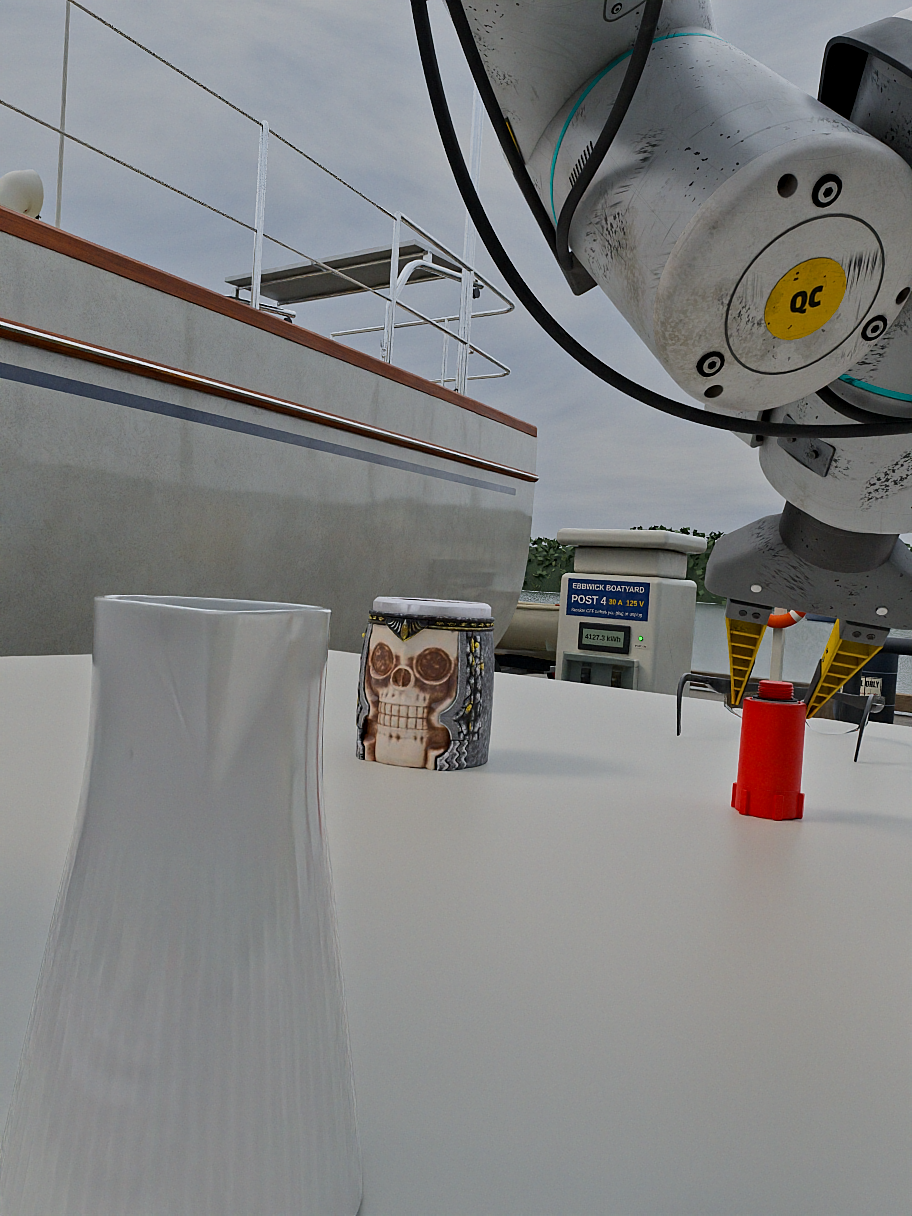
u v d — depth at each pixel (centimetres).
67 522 217.4
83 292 215.5
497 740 79.8
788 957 35.3
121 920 17.3
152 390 235.1
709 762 75.7
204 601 21.7
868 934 38.3
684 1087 25.5
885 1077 26.8
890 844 53.1
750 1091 25.5
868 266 32.8
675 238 31.6
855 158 30.1
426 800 56.6
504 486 427.4
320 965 18.9
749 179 30.0
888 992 32.7
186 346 243.8
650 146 33.8
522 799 58.5
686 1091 25.3
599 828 52.6
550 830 51.5
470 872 43.2
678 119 33.4
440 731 66.2
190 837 17.4
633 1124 23.6
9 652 211.2
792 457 43.7
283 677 18.3
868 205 31.1
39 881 38.4
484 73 35.3
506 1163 21.7
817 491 43.3
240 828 17.7
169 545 245.3
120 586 233.7
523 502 451.3
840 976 33.8
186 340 243.7
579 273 42.9
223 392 253.4
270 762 18.1
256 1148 17.3
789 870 46.7
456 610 66.3
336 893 39.2
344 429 305.7
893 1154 23.0
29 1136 17.5
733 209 30.3
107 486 225.9
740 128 31.5
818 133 30.2
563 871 44.2
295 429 285.2
